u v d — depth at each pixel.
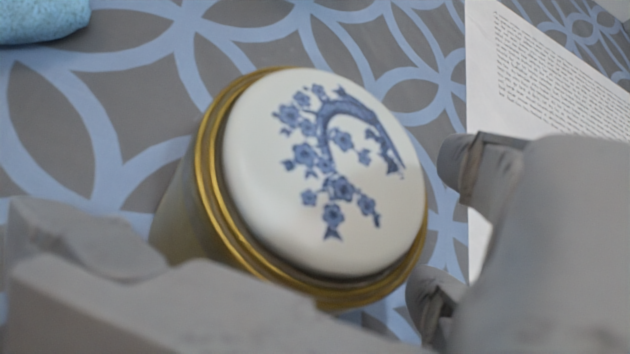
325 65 0.265
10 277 0.053
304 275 0.108
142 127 0.192
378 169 0.123
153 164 0.188
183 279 0.060
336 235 0.108
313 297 0.108
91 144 0.179
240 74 0.230
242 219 0.108
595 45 0.491
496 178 0.110
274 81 0.118
